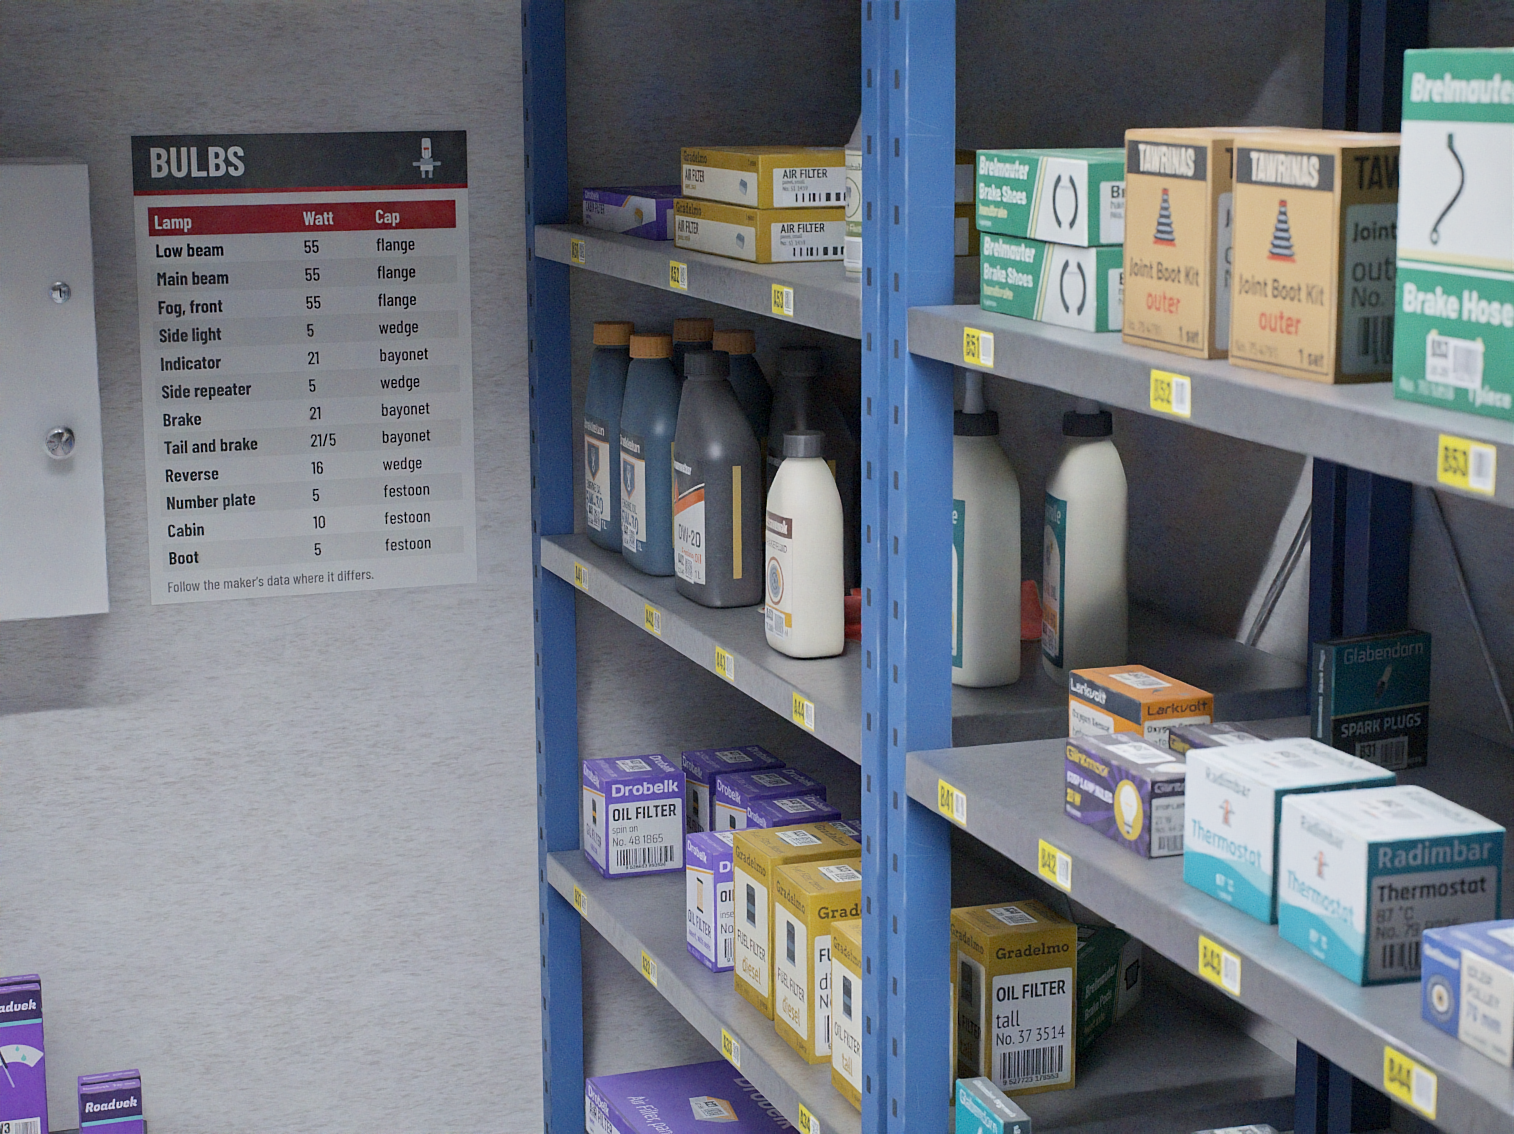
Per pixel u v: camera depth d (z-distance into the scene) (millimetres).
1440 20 2287
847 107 3339
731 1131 3154
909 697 2243
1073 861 1972
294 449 3191
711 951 2866
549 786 3286
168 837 3219
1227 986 1775
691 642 2739
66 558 2982
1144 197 1879
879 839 2317
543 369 3203
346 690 3258
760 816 2998
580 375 3287
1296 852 1753
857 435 3410
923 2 2153
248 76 3110
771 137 3315
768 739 3437
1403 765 2179
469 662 3300
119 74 3066
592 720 3360
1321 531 2423
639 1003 3439
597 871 3220
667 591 2903
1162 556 2794
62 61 3044
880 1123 2360
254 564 3198
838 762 3472
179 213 3108
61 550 2979
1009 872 3186
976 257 2668
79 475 2973
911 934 2278
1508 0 2199
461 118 3193
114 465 3132
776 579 2592
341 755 3268
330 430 3201
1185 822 1889
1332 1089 2466
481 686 3309
